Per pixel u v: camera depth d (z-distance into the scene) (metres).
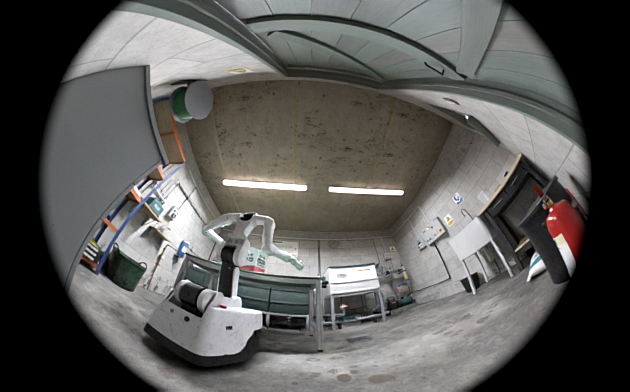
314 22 0.209
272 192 2.402
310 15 0.181
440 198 1.858
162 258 0.931
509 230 0.462
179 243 1.414
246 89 1.310
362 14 0.146
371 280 1.680
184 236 1.569
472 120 0.532
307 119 1.624
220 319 0.295
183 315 0.205
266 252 0.982
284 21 0.198
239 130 1.663
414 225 2.457
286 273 2.277
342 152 1.932
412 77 0.593
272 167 2.073
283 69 0.839
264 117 1.578
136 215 0.717
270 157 1.962
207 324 0.225
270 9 0.136
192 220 1.842
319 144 1.852
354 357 0.285
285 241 2.915
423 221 2.211
